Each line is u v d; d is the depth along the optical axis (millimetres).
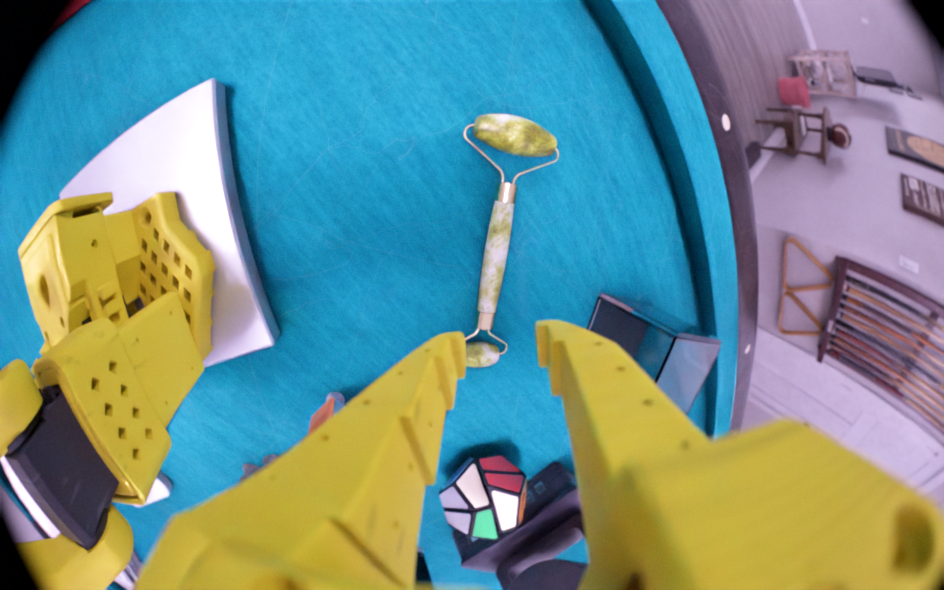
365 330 167
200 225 98
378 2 96
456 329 189
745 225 210
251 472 161
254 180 114
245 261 116
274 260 134
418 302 173
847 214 682
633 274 228
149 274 80
